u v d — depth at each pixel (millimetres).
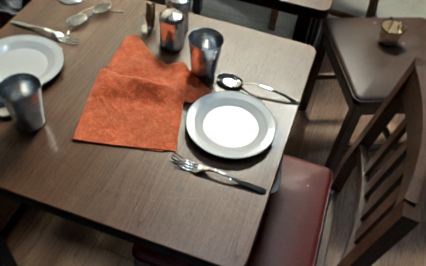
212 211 866
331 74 1968
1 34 1133
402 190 836
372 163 1084
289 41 1195
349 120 1586
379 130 1120
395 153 981
